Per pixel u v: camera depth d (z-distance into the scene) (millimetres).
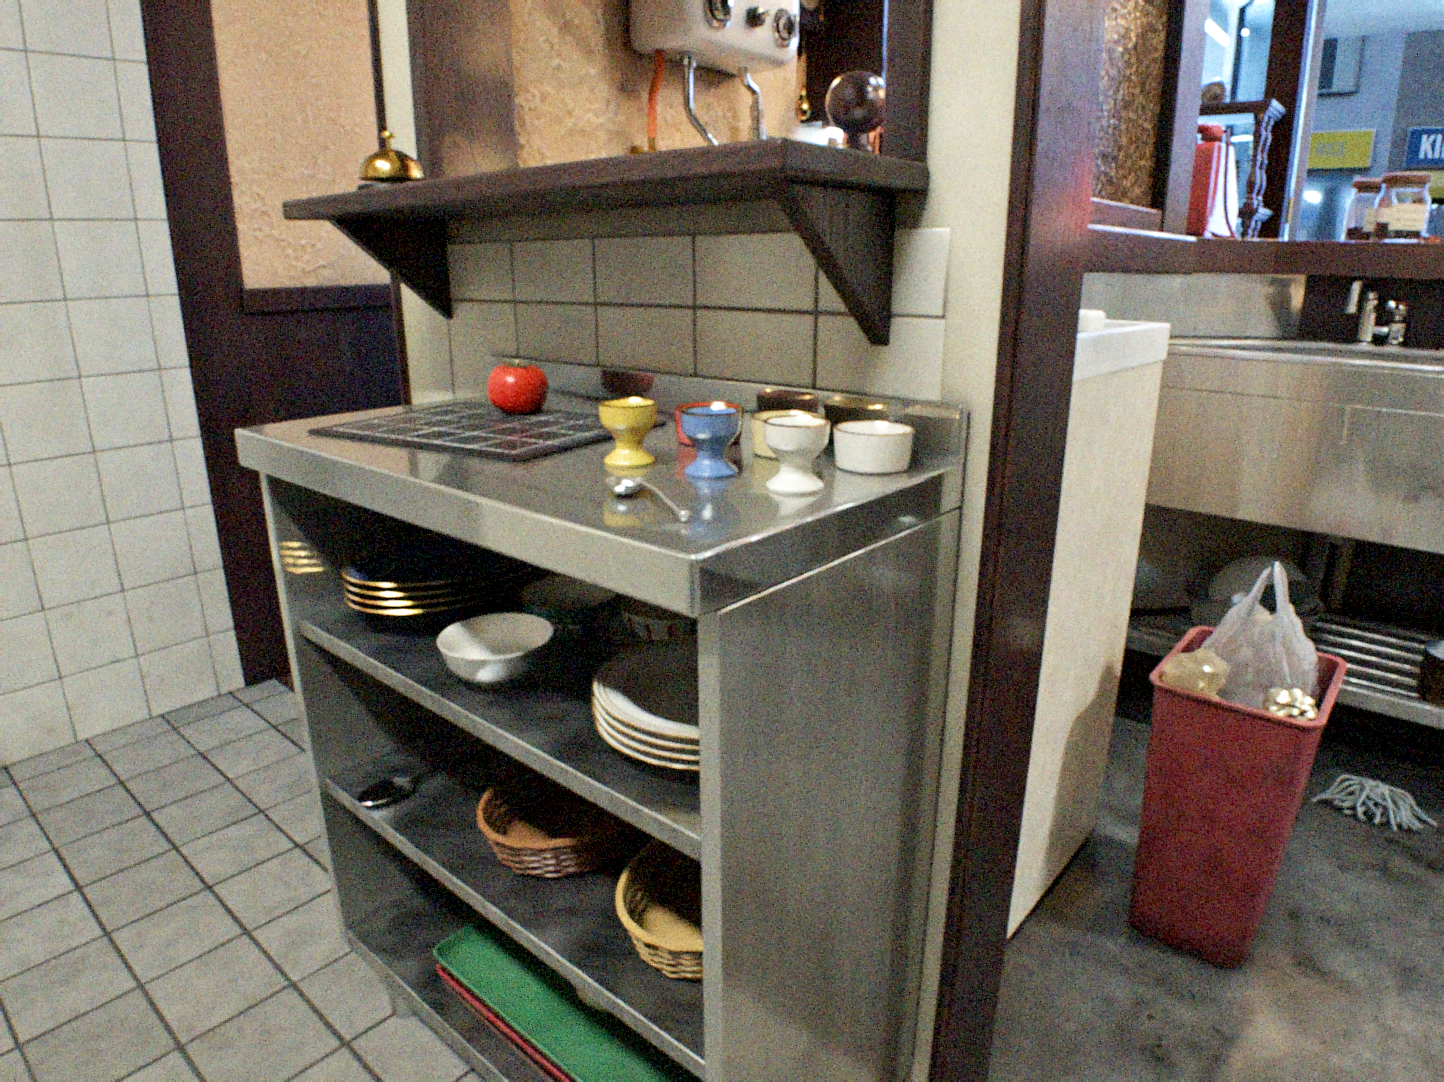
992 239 701
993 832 882
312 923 1344
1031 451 761
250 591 2074
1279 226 3279
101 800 1645
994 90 672
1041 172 674
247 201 1906
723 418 681
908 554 711
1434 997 1173
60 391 1705
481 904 866
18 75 1542
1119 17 833
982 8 662
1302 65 3118
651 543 538
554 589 1005
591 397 1030
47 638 1769
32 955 1252
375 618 1004
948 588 781
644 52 1383
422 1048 1125
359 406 2197
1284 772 1121
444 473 718
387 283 2180
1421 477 1455
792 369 854
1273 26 3128
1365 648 1821
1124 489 1264
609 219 971
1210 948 1251
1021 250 681
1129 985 1223
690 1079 872
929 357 757
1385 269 1741
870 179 659
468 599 963
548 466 741
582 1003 963
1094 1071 1087
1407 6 5572
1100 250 821
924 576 740
